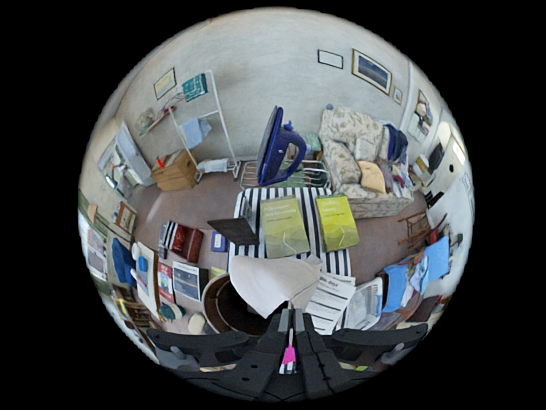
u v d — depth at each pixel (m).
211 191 1.426
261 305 0.123
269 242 0.313
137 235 1.047
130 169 1.114
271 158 0.365
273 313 0.220
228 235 0.249
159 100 0.403
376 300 0.521
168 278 0.280
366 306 0.567
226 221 0.189
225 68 0.450
